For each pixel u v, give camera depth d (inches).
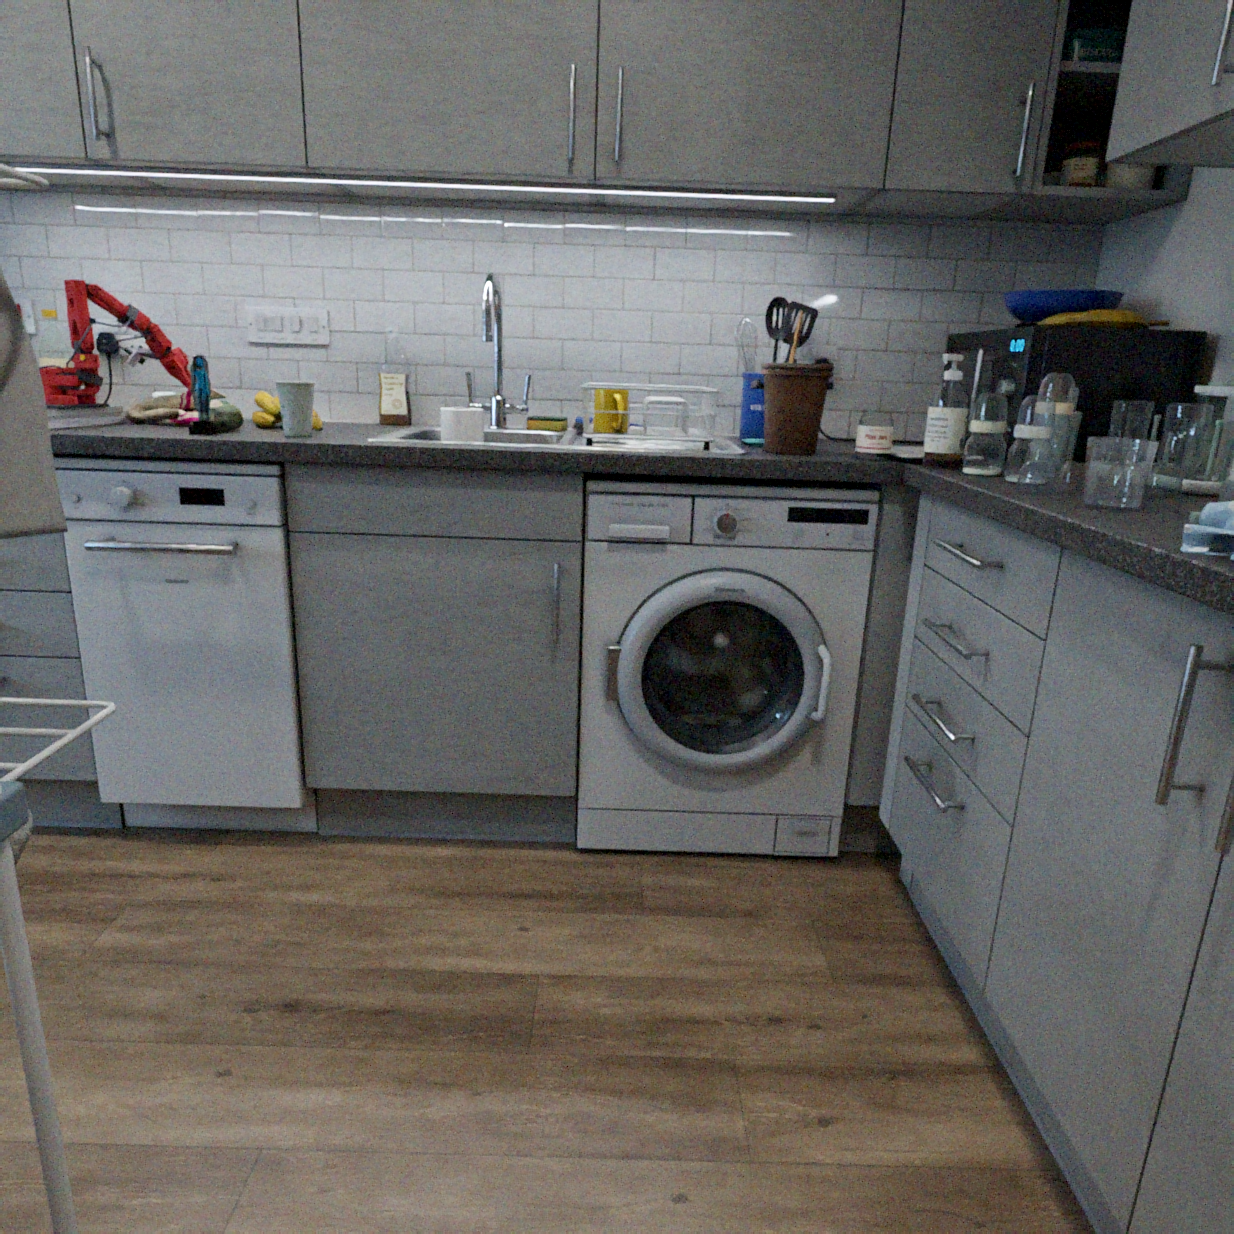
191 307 87.05
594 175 72.91
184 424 77.19
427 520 70.21
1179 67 53.54
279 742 74.89
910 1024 59.64
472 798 79.77
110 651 72.66
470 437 80.57
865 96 70.60
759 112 70.92
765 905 72.39
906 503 69.82
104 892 70.92
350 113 70.95
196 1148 48.40
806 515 70.22
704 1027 58.68
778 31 69.35
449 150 71.69
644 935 67.99
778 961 65.55
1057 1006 45.28
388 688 74.13
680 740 74.35
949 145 71.58
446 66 70.03
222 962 63.26
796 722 73.33
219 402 80.73
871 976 64.27
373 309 87.10
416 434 80.86
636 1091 53.29
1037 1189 47.77
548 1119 51.08
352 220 84.87
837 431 90.33
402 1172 47.41
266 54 69.81
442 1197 46.08
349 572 71.38
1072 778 44.57
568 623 72.55
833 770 76.53
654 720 73.59
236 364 88.54
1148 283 77.69
